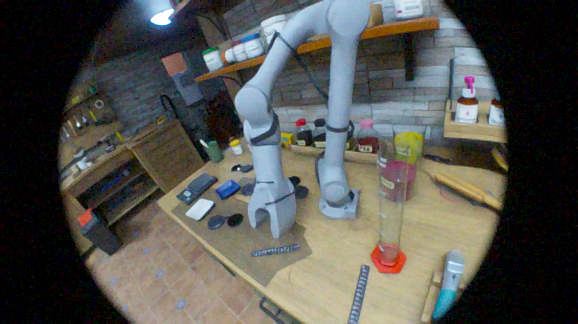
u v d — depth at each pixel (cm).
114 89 251.7
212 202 70.4
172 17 73.0
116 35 168.8
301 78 80.0
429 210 44.4
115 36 169.9
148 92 288.5
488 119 37.8
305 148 78.9
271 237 52.6
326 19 29.8
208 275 147.0
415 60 52.8
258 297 122.9
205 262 158.3
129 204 248.3
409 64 53.6
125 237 217.0
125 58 254.6
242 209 65.5
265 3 68.6
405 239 40.8
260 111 37.7
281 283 41.4
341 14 27.4
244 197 70.5
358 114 74.4
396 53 54.8
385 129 71.3
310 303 36.3
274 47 33.2
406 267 36.0
